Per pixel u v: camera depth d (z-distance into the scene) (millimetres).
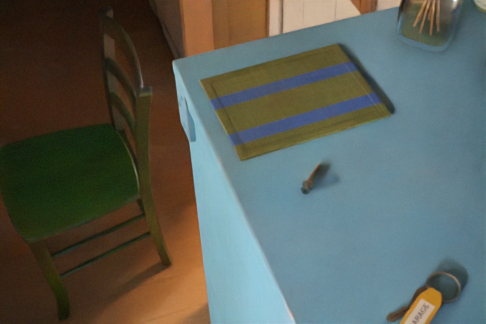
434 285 623
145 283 2401
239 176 713
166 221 2580
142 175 2009
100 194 2070
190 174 2732
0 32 3363
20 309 2332
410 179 707
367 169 717
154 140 2857
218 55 842
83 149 2193
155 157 2794
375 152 733
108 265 2451
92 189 2082
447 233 661
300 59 829
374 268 637
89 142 2214
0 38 3331
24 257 2476
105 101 3017
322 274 633
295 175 713
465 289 619
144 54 3226
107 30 1996
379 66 825
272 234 664
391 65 826
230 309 1020
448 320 599
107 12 1988
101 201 2052
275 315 716
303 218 676
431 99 786
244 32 2973
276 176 712
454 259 641
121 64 3181
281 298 620
